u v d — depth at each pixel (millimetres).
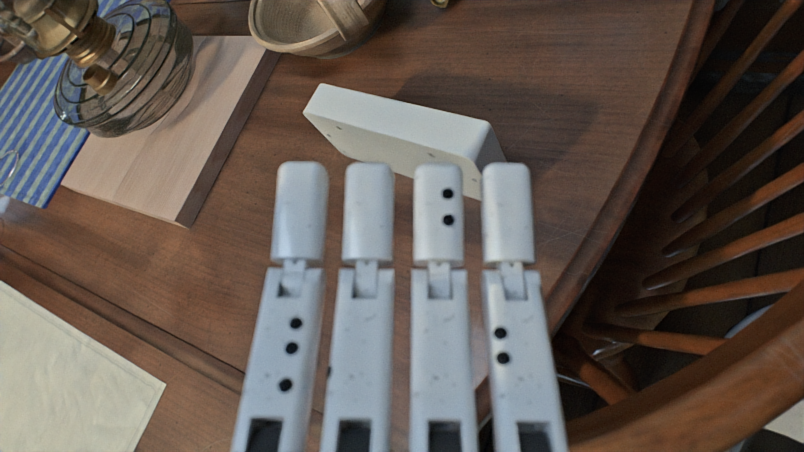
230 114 490
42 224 592
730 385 162
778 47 930
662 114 331
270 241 427
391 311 125
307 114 374
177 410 396
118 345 454
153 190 493
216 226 463
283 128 479
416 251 133
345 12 388
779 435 433
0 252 608
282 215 134
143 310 459
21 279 564
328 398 112
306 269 135
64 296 518
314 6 524
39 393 473
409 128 322
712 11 350
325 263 393
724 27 472
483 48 414
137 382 425
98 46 466
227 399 380
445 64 425
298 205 135
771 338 173
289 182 137
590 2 387
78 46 457
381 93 443
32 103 731
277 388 112
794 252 895
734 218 422
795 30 877
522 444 107
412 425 109
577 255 316
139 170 517
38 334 509
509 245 131
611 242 317
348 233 133
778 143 390
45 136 671
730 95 1057
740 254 368
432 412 109
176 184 481
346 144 396
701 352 263
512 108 378
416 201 137
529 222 133
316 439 337
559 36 387
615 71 354
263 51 509
